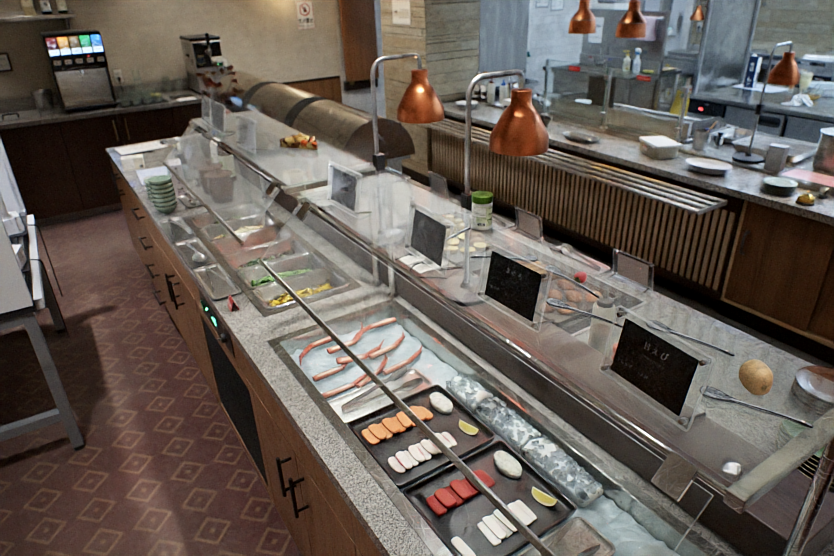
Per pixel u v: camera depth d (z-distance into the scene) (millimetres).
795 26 6931
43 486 2435
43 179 4901
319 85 6556
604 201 3985
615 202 3908
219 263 2332
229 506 2319
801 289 3030
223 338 2046
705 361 756
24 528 2246
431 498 1292
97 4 5160
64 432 2727
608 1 6879
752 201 3070
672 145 3599
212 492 2385
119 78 5444
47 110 5062
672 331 1000
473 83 1563
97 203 5199
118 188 4094
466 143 1632
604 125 4316
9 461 2568
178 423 2764
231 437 2670
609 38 6870
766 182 3058
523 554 1165
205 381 3048
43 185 4918
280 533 2200
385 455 1424
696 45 7992
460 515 1260
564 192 4272
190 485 2421
